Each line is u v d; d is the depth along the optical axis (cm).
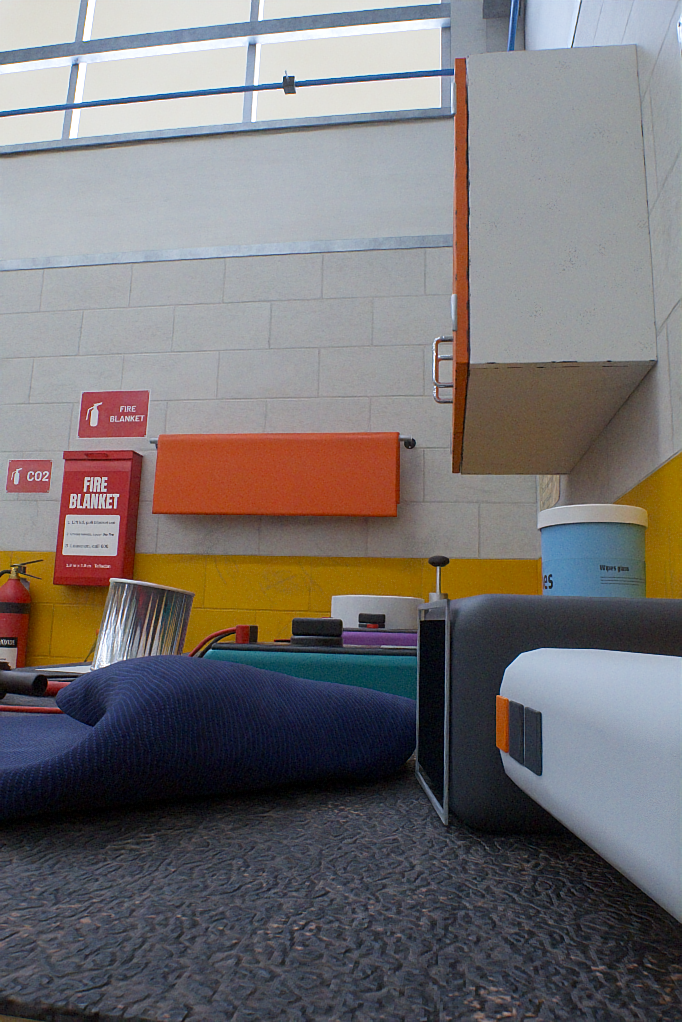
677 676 10.7
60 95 326.3
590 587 75.9
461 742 20.6
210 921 13.9
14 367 283.8
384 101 300.4
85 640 259.8
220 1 322.2
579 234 107.5
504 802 19.9
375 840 19.7
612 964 12.5
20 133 325.9
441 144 273.2
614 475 129.8
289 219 277.1
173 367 273.4
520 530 243.9
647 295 104.3
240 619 252.8
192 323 275.4
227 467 252.1
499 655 20.6
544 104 112.0
